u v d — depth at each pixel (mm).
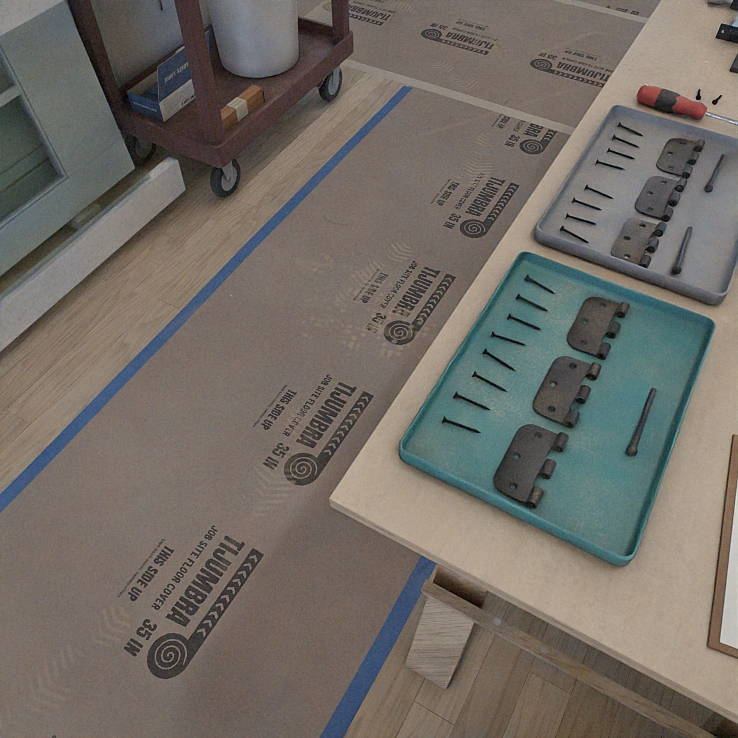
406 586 1409
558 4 2919
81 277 1884
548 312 816
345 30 2300
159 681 1300
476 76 2577
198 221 2088
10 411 1671
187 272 1957
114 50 2084
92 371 1745
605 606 611
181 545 1464
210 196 2159
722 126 1051
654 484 673
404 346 1791
